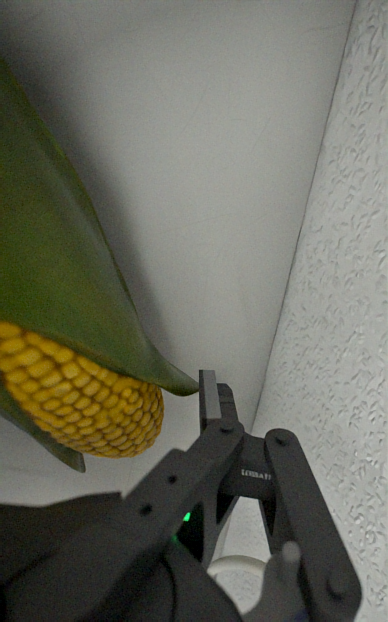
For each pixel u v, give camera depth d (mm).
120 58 106
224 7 117
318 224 173
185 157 129
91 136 109
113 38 103
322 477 177
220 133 134
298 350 188
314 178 174
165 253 140
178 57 115
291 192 166
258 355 199
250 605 240
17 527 62
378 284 145
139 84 111
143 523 62
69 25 96
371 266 148
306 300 182
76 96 103
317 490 88
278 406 205
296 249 187
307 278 180
